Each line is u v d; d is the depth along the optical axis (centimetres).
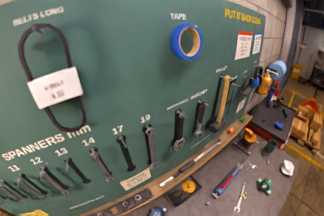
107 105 33.7
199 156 74.9
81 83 27.8
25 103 22.0
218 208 57.9
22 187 26.8
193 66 44.8
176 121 52.6
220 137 88.7
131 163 49.2
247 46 62.9
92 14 23.0
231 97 75.0
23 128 23.2
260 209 49.3
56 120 25.7
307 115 173.9
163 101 43.9
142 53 32.9
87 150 35.8
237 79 70.2
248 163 80.0
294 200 87.1
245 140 90.5
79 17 21.9
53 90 22.2
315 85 332.7
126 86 34.4
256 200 55.1
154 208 60.2
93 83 29.4
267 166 73.0
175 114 50.3
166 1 29.8
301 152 141.6
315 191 79.9
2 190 22.4
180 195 68.7
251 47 66.7
